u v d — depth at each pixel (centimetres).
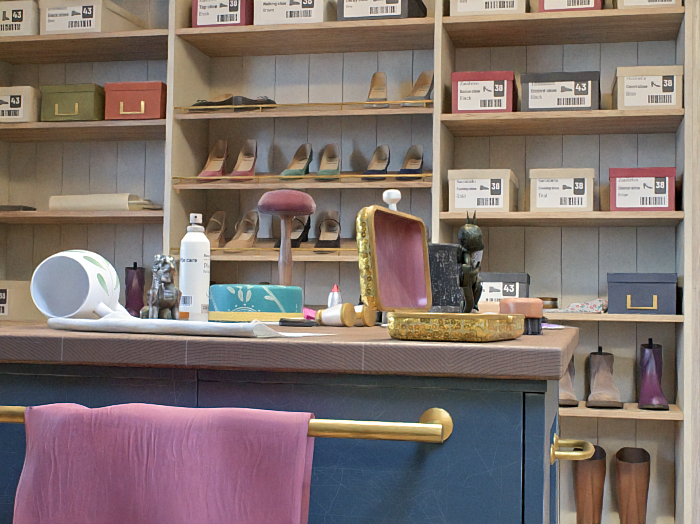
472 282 124.3
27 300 374.4
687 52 317.9
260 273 379.8
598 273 353.7
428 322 101.8
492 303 207.5
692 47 317.7
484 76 333.3
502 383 96.6
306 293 375.6
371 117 373.6
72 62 399.7
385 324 169.8
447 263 182.7
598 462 337.7
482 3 332.9
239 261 381.8
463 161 365.5
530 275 358.5
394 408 98.9
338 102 376.5
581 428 352.2
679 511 326.5
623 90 323.6
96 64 398.3
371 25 340.5
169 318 139.5
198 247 174.5
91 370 105.7
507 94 331.9
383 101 339.1
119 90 359.7
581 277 354.7
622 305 320.0
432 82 358.6
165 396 104.0
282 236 214.3
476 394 97.3
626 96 323.3
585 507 337.2
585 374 352.8
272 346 100.1
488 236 365.4
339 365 98.6
